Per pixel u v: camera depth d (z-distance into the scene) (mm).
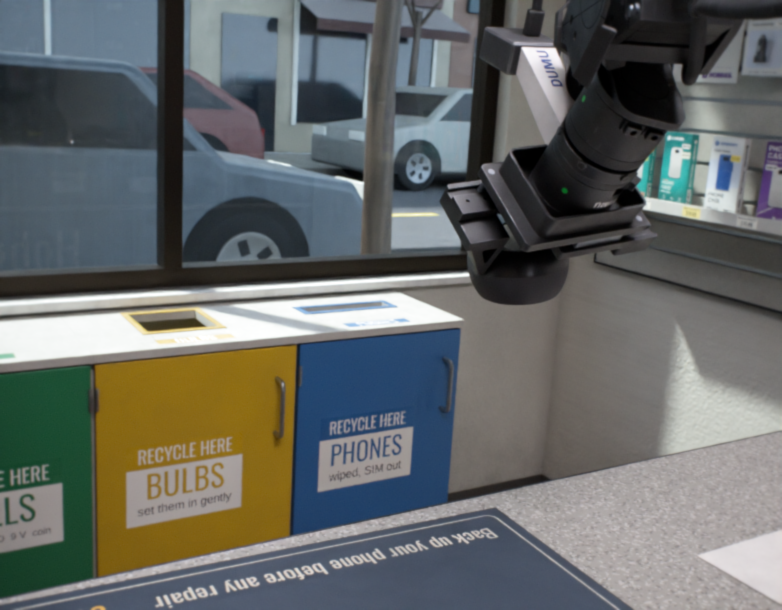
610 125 538
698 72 469
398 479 2126
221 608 545
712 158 2089
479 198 617
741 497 754
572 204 588
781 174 1932
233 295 2139
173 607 543
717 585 612
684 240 2257
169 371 1777
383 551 624
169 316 2027
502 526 671
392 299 2278
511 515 696
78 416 1705
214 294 2115
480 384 2613
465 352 2559
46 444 1686
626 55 516
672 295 2326
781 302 2034
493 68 2456
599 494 743
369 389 2028
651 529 687
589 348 2600
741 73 2085
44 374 1656
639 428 2454
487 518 682
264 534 1972
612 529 683
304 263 2295
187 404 1812
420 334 2066
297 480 1984
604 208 595
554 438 2756
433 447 2158
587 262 2585
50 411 1676
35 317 1917
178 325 2097
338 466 2030
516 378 2678
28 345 1722
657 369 2385
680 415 2328
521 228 588
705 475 794
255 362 1869
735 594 602
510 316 2614
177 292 2085
